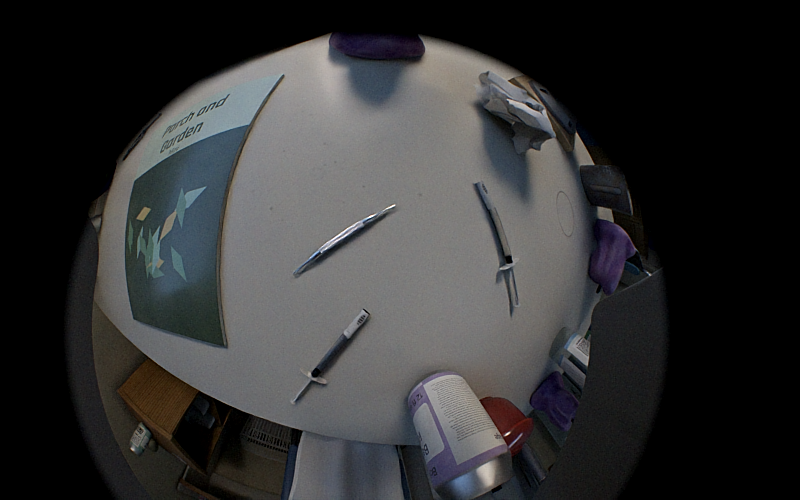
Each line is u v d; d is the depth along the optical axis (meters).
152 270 0.077
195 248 0.083
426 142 0.069
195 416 0.485
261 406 0.174
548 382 0.212
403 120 0.058
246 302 0.117
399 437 0.226
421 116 0.055
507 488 2.250
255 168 0.069
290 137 0.060
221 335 0.122
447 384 0.138
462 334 0.148
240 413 1.283
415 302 0.130
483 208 0.095
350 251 0.109
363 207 0.095
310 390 0.164
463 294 0.130
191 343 0.126
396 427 0.211
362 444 0.479
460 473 0.076
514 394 0.221
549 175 0.061
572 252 0.106
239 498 0.790
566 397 0.167
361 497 0.331
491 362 0.172
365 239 0.106
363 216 0.098
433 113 0.051
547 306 0.143
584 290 0.136
